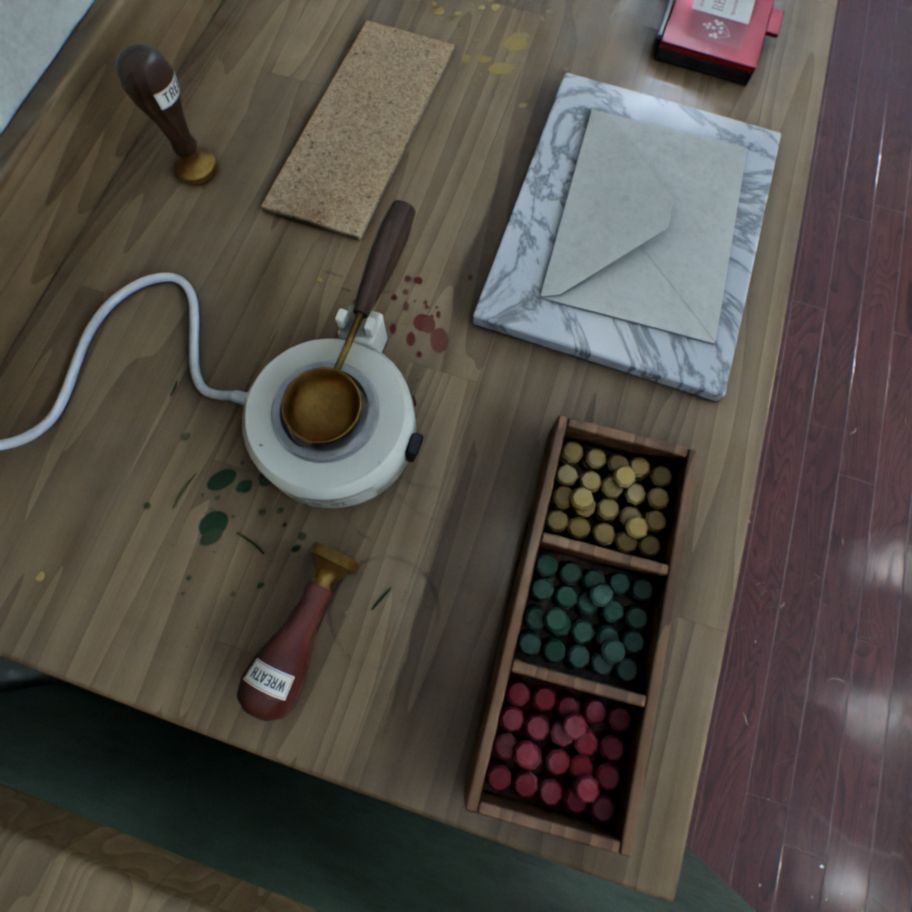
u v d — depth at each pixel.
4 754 0.367
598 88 0.428
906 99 1.535
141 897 0.250
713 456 0.361
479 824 0.303
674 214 0.394
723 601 0.337
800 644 1.139
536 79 0.445
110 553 0.341
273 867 0.345
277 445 0.319
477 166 0.421
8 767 0.353
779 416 1.274
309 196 0.406
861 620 1.153
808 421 1.271
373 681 0.323
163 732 0.504
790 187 0.420
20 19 0.333
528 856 0.503
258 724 0.316
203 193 0.412
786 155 0.428
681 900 0.516
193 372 0.366
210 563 0.340
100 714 0.494
